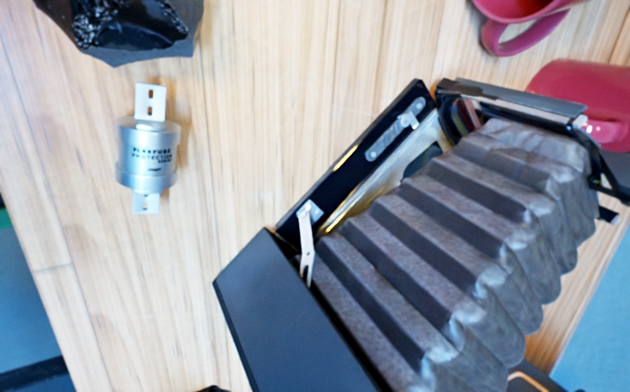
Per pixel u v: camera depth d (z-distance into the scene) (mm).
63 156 180
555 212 173
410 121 258
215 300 260
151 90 185
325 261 223
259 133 221
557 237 188
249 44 197
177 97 192
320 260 226
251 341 198
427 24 242
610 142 251
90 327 225
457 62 268
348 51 225
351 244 221
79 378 237
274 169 236
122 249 213
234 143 217
